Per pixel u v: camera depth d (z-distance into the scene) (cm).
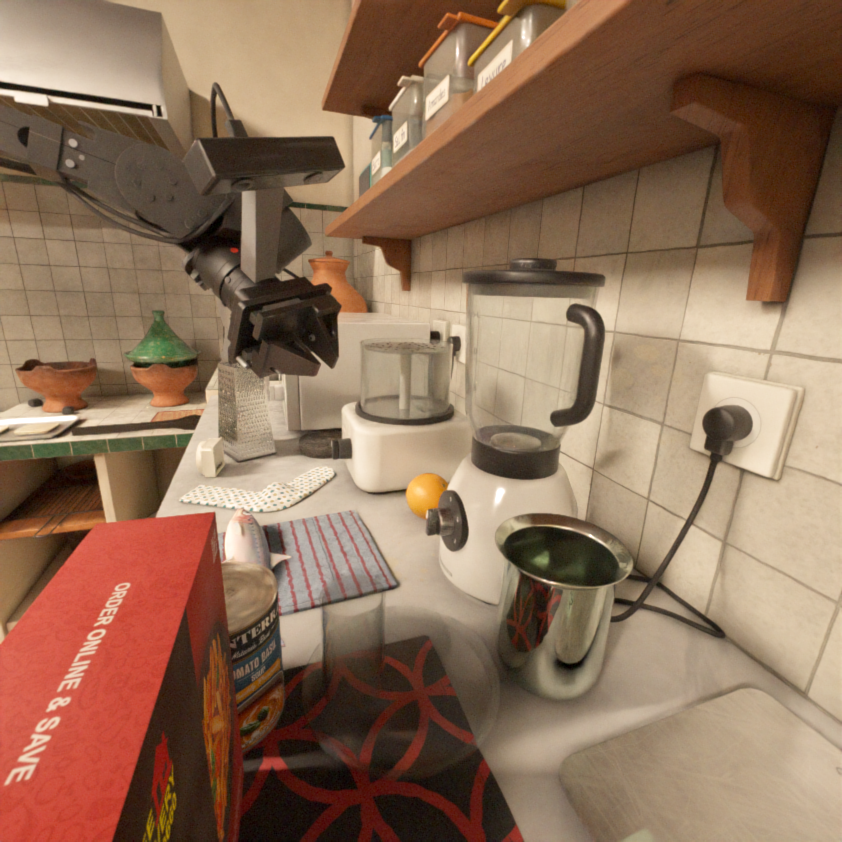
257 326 37.7
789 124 33.7
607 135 42.2
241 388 85.9
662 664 42.6
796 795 30.0
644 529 55.9
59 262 177.5
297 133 193.3
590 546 41.7
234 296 41.1
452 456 77.5
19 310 177.3
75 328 185.2
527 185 62.4
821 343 36.9
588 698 38.8
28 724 13.2
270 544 59.6
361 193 122.6
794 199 36.0
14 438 136.3
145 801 12.7
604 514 62.5
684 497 50.1
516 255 79.5
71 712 13.6
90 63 116.9
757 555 42.9
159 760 14.1
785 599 40.8
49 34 114.5
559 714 37.2
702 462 47.7
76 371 164.9
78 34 117.1
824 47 26.6
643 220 53.0
